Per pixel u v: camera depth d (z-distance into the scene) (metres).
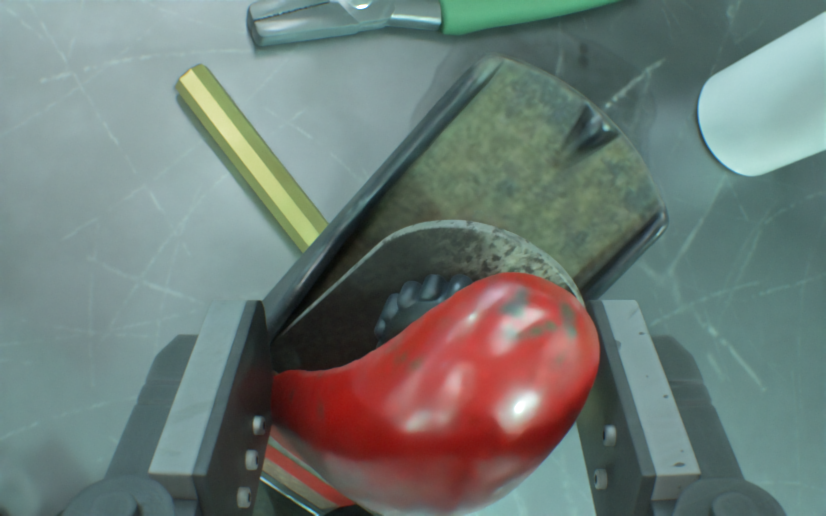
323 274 0.141
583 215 0.135
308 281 0.130
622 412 0.094
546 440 0.092
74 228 0.266
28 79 0.269
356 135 0.302
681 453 0.087
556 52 0.334
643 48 0.348
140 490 0.081
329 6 0.295
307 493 0.155
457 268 0.112
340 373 0.101
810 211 0.362
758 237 0.350
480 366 0.089
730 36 0.365
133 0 0.285
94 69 0.277
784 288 0.350
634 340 0.105
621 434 0.094
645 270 0.329
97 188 0.271
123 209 0.273
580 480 0.306
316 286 0.142
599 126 0.125
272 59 0.297
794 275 0.353
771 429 0.336
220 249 0.280
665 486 0.085
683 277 0.334
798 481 0.336
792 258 0.354
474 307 0.092
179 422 0.091
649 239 0.133
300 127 0.296
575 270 0.139
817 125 0.292
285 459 0.145
